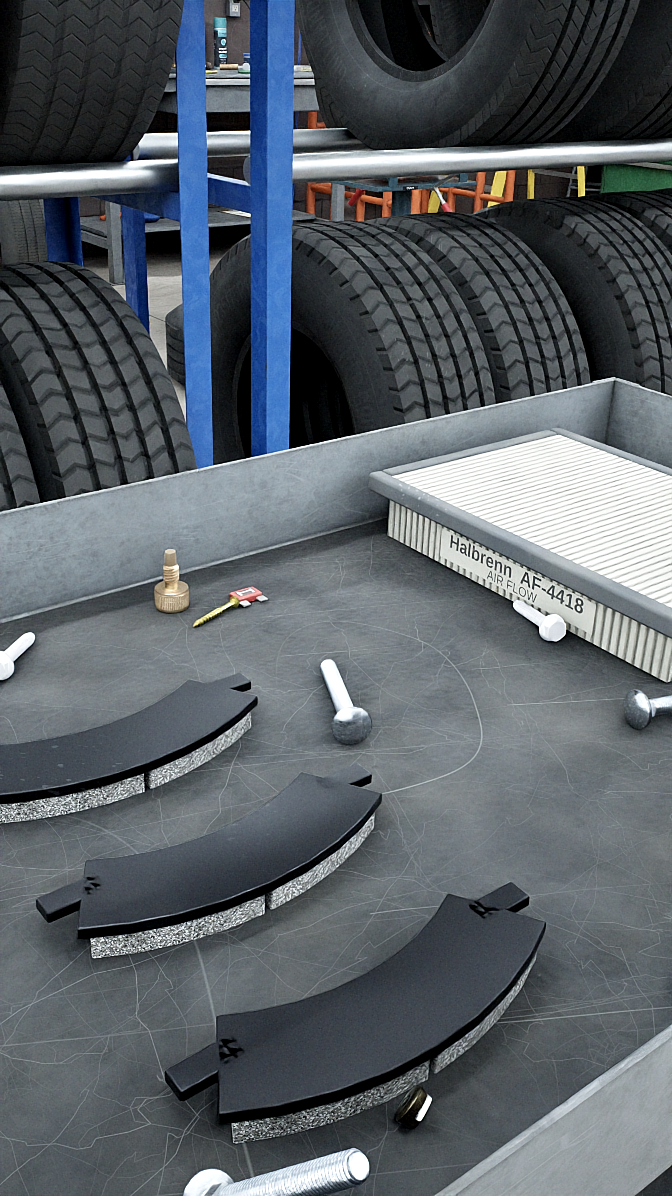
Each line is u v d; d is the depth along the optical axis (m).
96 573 0.739
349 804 0.525
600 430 1.003
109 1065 0.411
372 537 0.843
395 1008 0.417
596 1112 0.330
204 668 0.665
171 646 0.687
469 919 0.460
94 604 0.733
